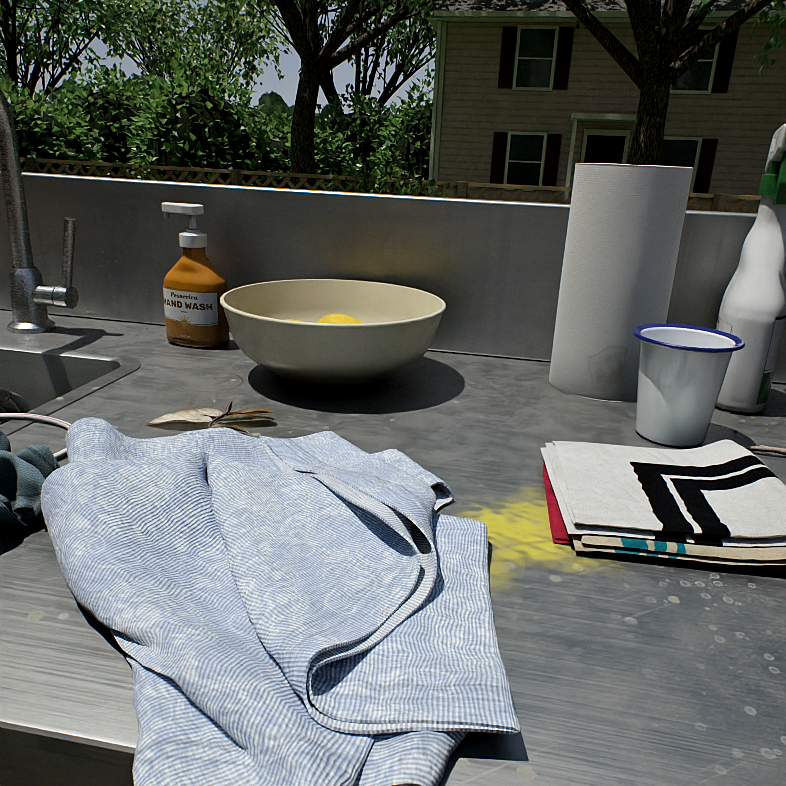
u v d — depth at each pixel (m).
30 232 0.929
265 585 0.353
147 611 0.324
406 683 0.307
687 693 0.325
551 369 0.761
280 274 0.878
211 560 0.394
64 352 0.792
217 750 0.271
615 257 0.671
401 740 0.278
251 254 0.878
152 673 0.300
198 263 0.813
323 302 0.838
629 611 0.382
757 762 0.290
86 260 0.926
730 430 0.652
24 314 0.863
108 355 0.788
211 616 0.342
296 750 0.261
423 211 0.819
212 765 0.263
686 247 0.775
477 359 0.844
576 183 0.694
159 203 0.881
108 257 0.918
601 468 0.517
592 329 0.700
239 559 0.373
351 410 0.658
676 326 0.640
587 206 0.679
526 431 0.627
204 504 0.422
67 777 0.293
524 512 0.483
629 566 0.424
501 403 0.696
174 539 0.395
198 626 0.318
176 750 0.264
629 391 0.713
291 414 0.642
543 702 0.315
